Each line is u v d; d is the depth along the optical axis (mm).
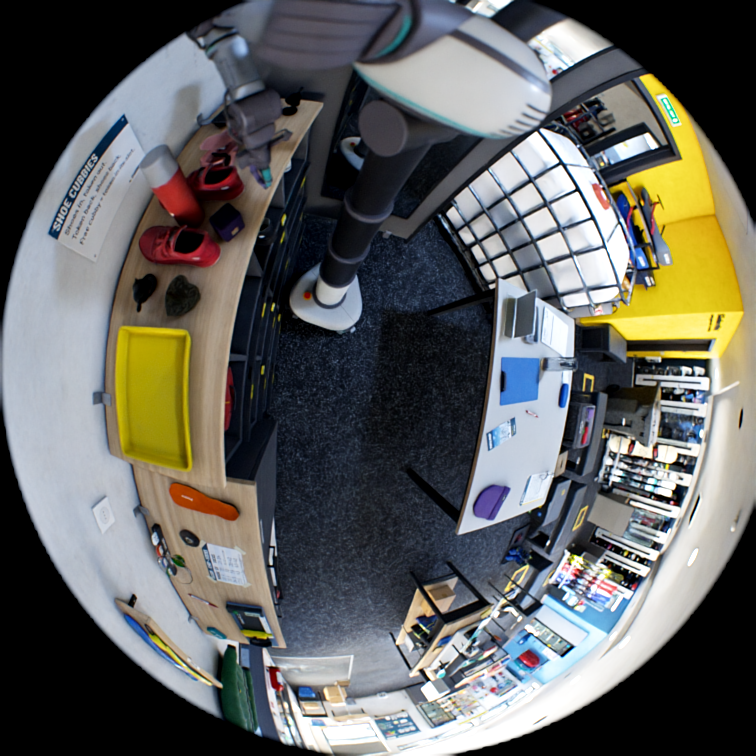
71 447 144
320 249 1439
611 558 2859
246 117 143
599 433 2049
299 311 1175
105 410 301
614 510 2783
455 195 1025
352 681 1529
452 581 1684
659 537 1847
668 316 1281
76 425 176
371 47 65
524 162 842
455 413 1833
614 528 2586
